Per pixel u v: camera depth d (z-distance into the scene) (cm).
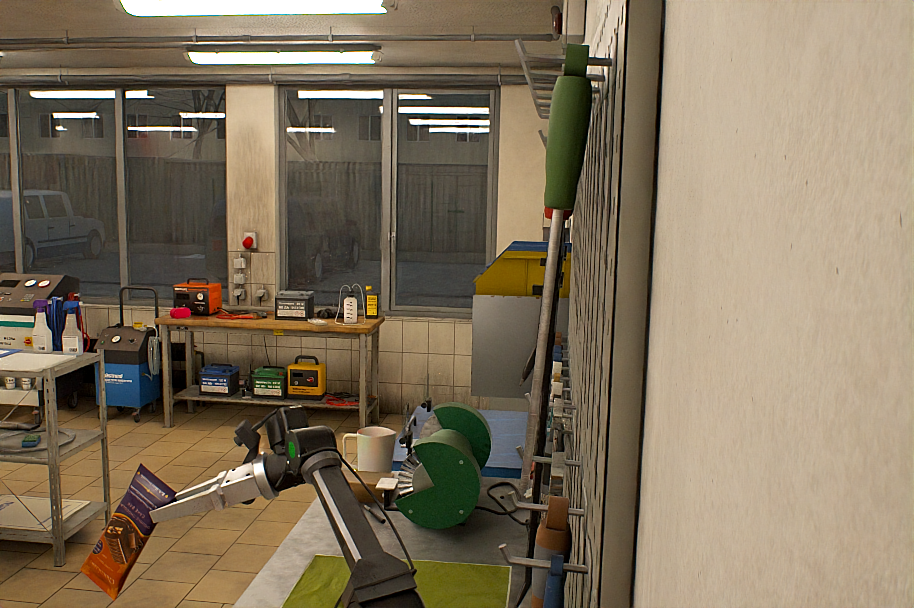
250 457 123.7
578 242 136.1
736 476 25.3
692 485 33.0
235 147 645.8
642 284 49.8
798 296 19.6
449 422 249.9
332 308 618.8
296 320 600.1
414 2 394.4
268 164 644.3
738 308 26.0
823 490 17.2
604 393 54.4
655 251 48.6
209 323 591.0
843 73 16.9
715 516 28.2
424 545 216.0
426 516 217.9
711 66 32.2
